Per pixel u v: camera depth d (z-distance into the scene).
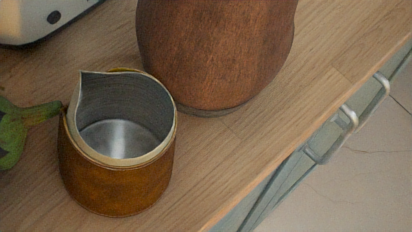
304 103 0.608
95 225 0.521
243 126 0.586
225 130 0.581
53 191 0.528
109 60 0.594
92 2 0.595
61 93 0.570
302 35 0.644
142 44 0.524
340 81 0.627
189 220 0.537
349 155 1.574
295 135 0.591
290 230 1.460
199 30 0.467
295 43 0.638
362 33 0.659
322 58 0.635
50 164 0.538
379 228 1.499
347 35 0.654
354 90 0.641
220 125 0.582
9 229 0.507
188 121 0.579
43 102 0.563
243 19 0.454
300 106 0.606
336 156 1.567
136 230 0.525
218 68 0.494
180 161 0.560
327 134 1.092
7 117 0.486
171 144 0.470
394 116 1.649
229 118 0.587
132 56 0.600
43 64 0.580
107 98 0.526
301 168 1.193
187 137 0.572
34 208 0.519
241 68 0.499
